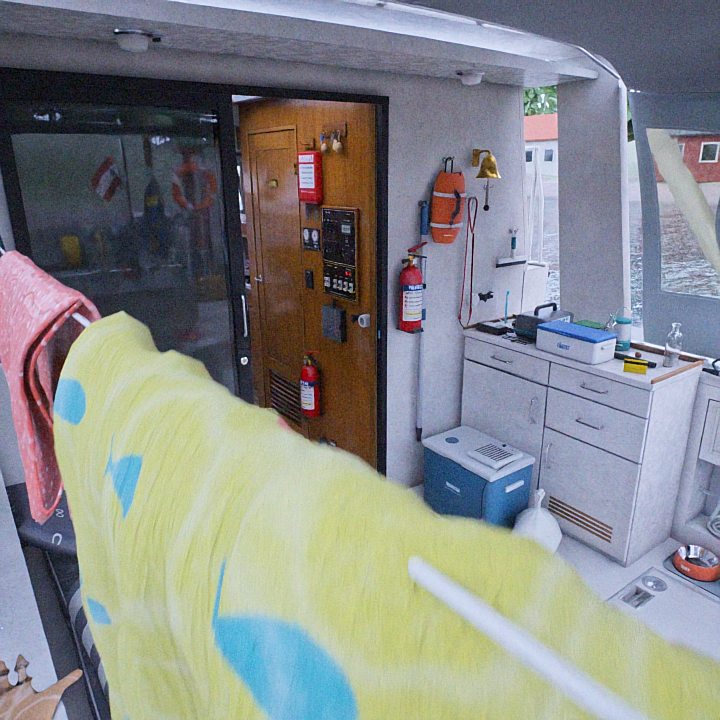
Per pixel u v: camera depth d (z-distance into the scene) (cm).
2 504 157.9
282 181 325.8
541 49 251.3
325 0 174.4
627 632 14.3
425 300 287.3
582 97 274.9
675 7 174.3
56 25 158.9
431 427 313.2
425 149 263.9
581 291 302.1
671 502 262.1
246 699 14.2
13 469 195.5
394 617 13.1
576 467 259.8
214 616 16.2
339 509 13.9
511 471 260.8
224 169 208.6
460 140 274.8
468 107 272.6
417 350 292.7
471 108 273.8
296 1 175.1
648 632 14.5
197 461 19.4
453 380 314.2
